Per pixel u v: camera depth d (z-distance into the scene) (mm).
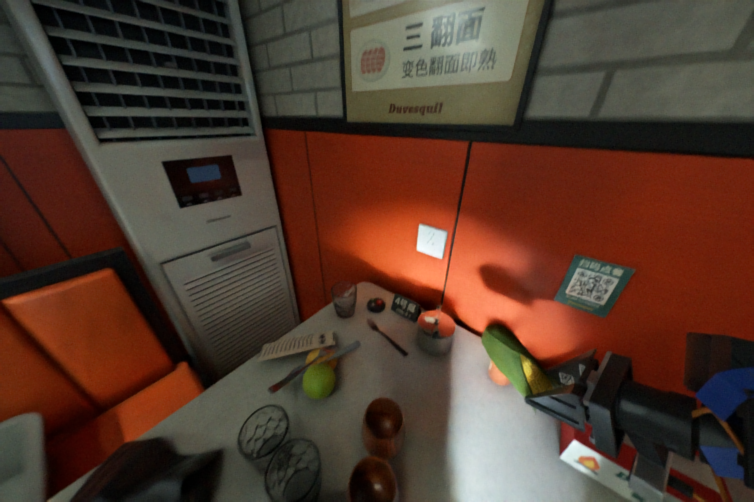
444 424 477
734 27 298
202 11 772
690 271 397
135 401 784
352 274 996
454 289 705
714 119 332
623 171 403
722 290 383
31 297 592
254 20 810
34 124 754
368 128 680
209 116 834
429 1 480
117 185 706
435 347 599
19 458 603
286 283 1316
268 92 903
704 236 374
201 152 842
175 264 881
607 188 423
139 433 697
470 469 415
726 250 366
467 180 567
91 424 726
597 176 425
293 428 467
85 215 896
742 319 381
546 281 541
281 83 840
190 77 766
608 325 498
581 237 472
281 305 1333
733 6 294
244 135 960
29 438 558
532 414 495
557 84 414
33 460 522
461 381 557
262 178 1039
